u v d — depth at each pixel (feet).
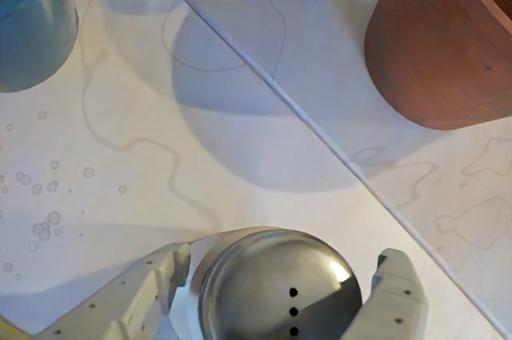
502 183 0.815
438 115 0.718
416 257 0.745
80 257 0.643
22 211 0.640
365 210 0.746
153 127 0.710
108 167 0.682
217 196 0.704
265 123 0.748
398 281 0.312
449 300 0.738
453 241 0.766
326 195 0.739
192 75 0.743
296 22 0.806
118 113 0.704
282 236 0.343
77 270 0.637
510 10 0.772
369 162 0.768
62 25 0.629
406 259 0.344
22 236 0.632
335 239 0.725
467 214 0.784
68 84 0.699
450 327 0.727
